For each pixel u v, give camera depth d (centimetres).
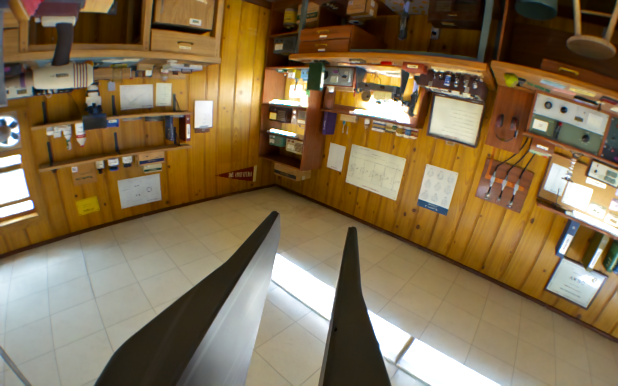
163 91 203.8
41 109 131.5
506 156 176.6
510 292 194.8
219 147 275.1
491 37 154.2
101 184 192.3
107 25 142.0
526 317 166.0
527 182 169.6
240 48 241.1
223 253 199.3
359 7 170.1
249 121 291.2
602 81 80.7
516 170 173.0
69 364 90.0
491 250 203.2
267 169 341.8
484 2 121.8
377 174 258.3
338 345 6.1
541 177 162.7
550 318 165.3
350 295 7.2
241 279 7.6
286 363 121.0
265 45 260.8
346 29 164.8
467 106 180.4
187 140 223.2
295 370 118.0
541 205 152.2
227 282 7.2
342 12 205.1
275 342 131.9
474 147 187.3
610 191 128.3
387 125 229.2
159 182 236.7
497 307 175.5
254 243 8.4
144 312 132.3
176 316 6.2
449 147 205.3
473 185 200.6
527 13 110.4
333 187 299.5
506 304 179.5
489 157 185.7
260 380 110.2
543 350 135.6
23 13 27.2
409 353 125.4
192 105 231.5
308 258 209.4
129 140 198.4
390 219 262.8
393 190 251.7
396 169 243.5
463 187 206.8
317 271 195.1
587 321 154.9
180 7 133.7
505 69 111.6
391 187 252.2
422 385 115.3
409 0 147.2
